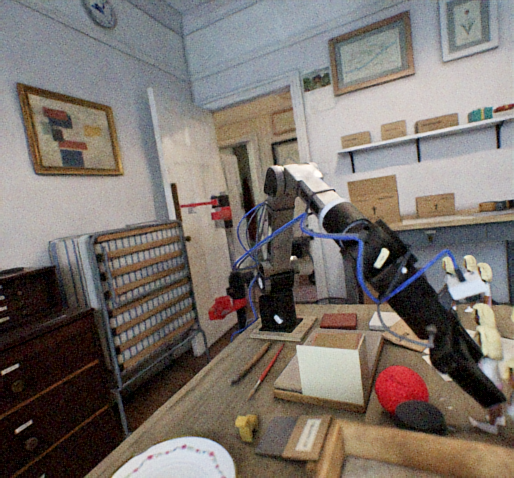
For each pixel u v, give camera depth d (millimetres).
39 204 1713
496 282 2274
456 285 388
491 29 2031
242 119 4711
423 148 2329
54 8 1885
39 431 1212
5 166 1581
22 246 1621
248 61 2784
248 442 451
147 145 2484
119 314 1649
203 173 2815
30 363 1203
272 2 2614
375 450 306
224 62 2881
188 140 2640
